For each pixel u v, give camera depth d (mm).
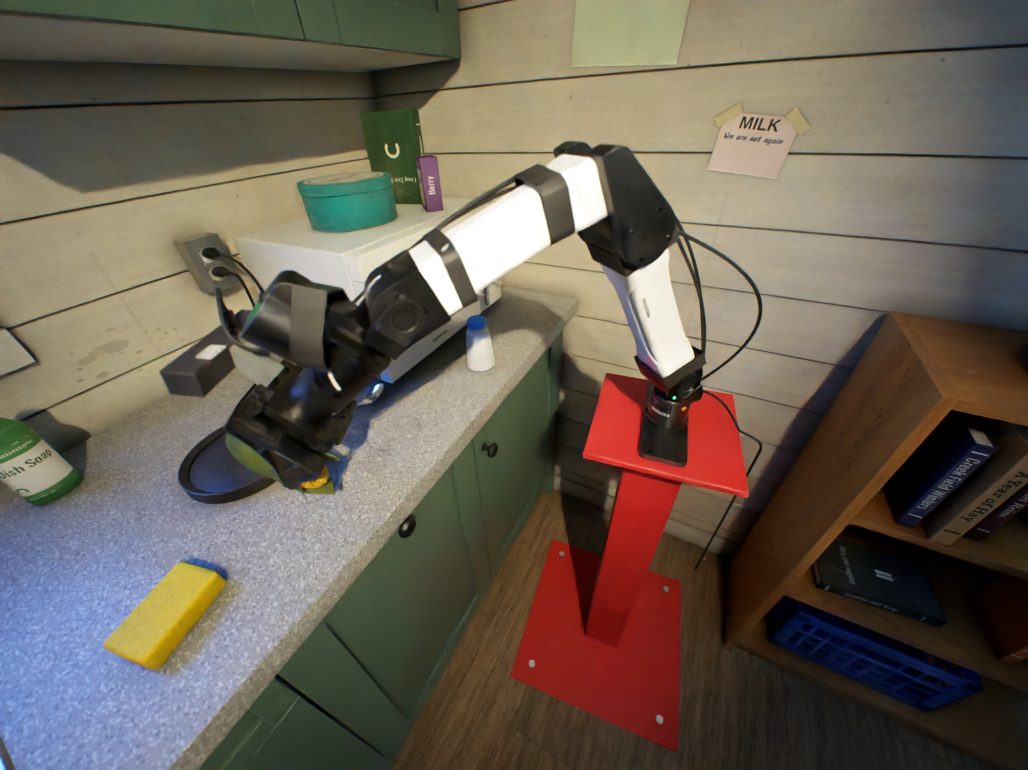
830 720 965
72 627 408
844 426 775
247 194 814
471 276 337
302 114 870
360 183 678
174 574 425
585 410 1289
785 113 661
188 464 580
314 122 899
